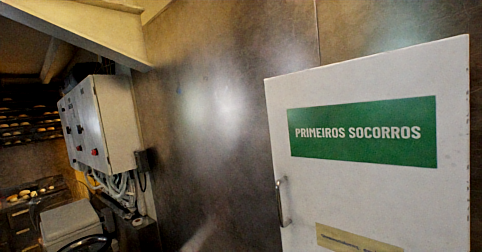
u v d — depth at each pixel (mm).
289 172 461
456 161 278
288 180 466
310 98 400
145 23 1077
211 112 830
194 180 1001
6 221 2437
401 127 312
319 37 505
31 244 2576
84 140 1578
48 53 2019
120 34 1032
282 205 489
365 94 337
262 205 728
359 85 341
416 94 294
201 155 927
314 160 416
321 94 385
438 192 296
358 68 337
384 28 418
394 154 323
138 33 1091
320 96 387
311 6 505
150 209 1470
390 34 413
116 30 1020
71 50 2128
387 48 420
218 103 793
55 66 2119
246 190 770
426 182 303
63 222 1694
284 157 463
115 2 962
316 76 385
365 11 435
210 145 871
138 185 1473
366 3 431
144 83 1199
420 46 283
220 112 794
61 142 3252
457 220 287
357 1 441
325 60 504
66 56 2288
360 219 375
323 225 425
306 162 428
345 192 385
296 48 549
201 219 1019
